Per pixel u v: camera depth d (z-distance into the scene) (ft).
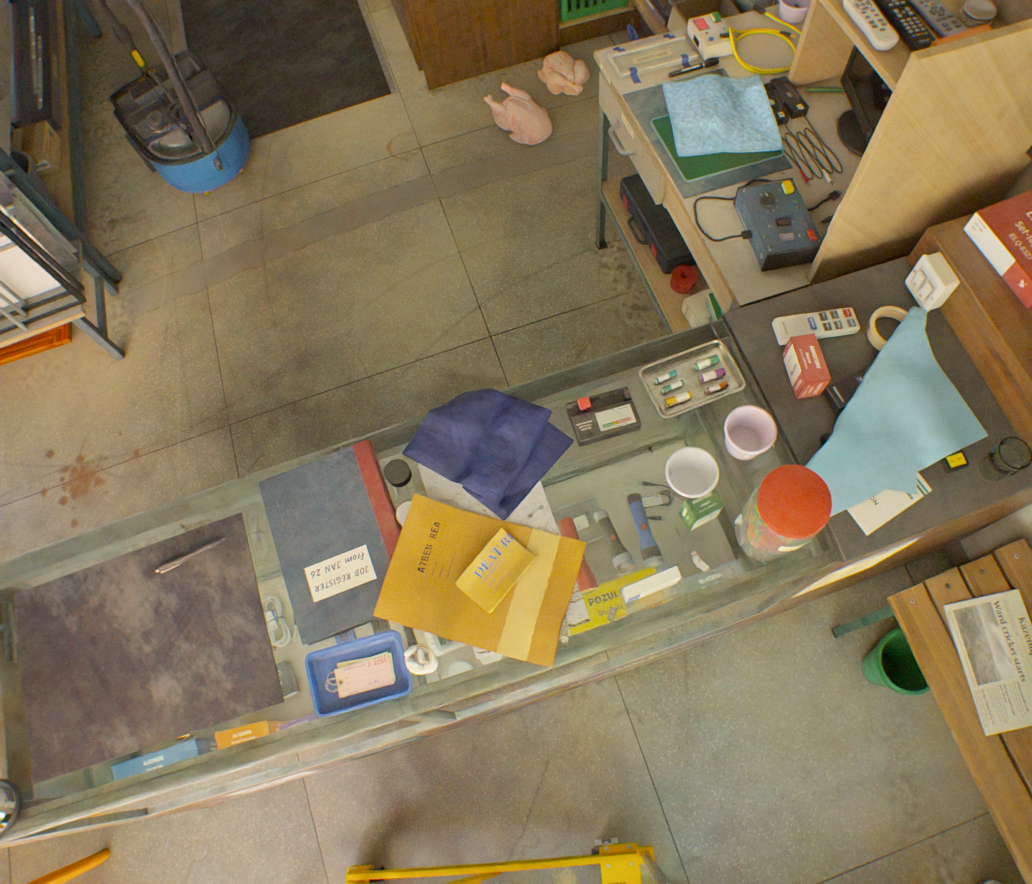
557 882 5.913
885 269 4.373
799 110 5.296
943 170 4.020
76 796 3.656
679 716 6.333
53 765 3.666
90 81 10.111
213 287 8.455
